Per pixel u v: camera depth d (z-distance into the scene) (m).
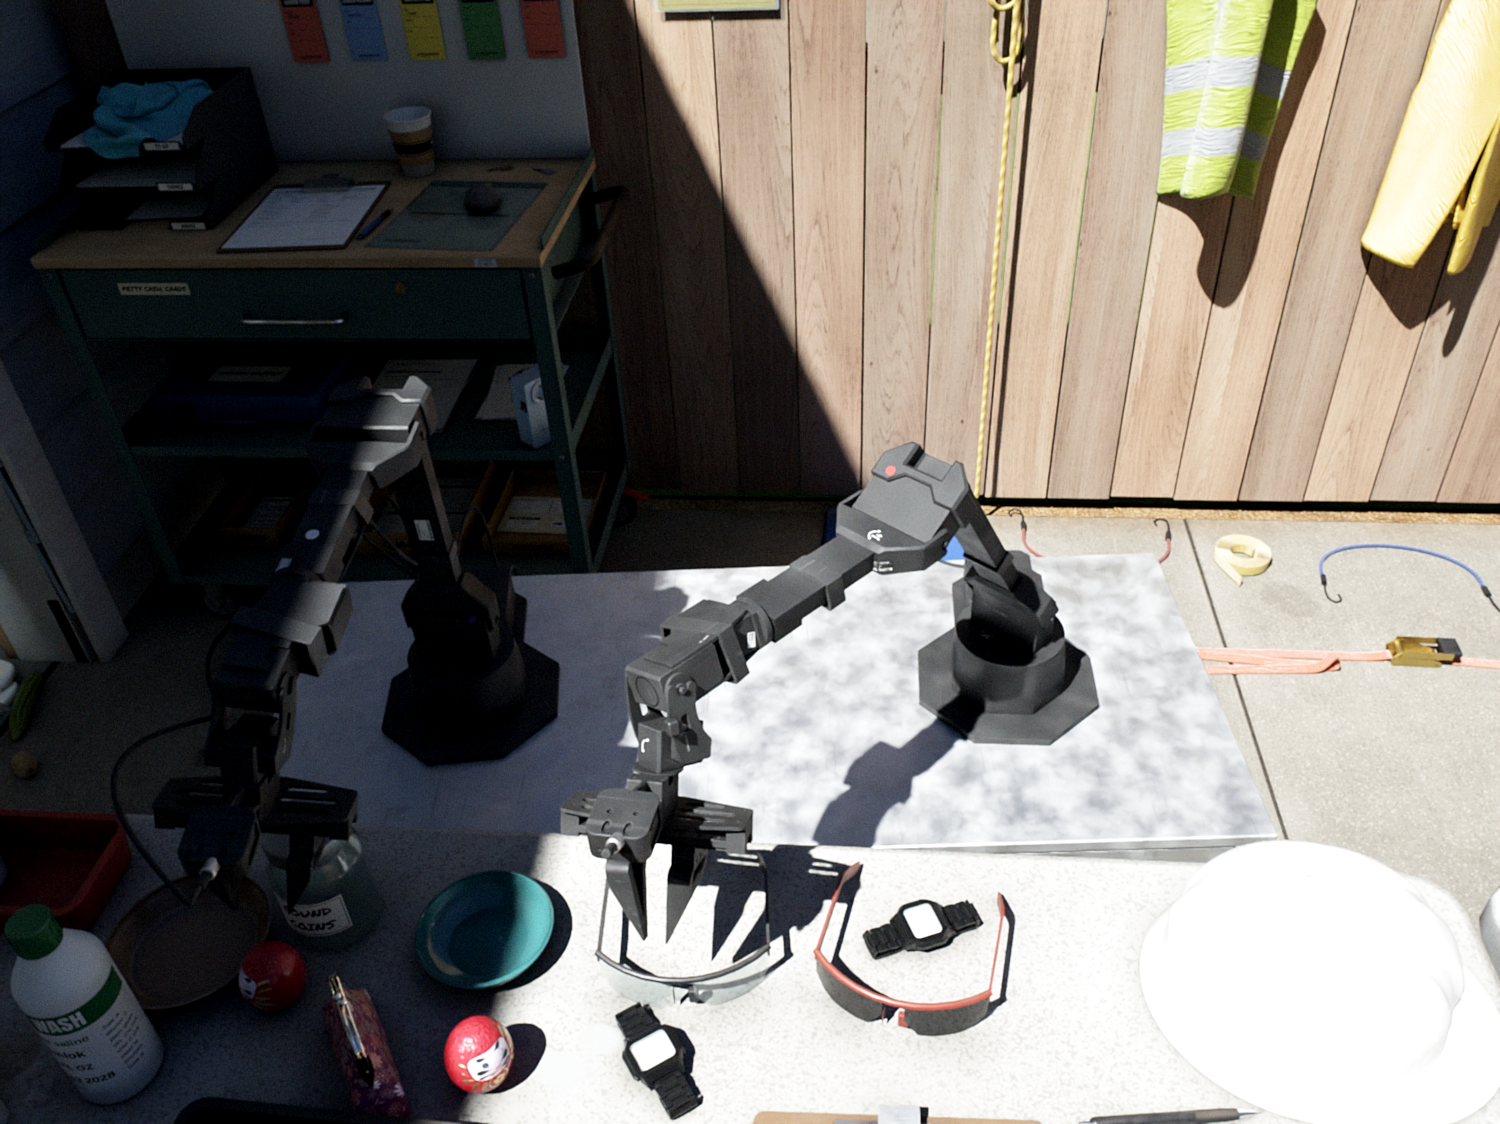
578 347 2.662
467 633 1.385
